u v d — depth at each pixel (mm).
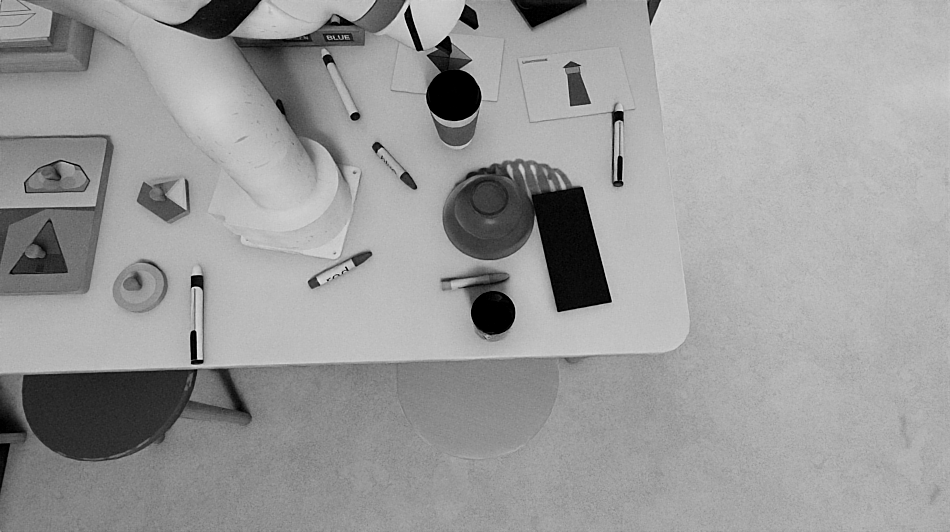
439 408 855
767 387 1174
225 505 1084
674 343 661
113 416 840
